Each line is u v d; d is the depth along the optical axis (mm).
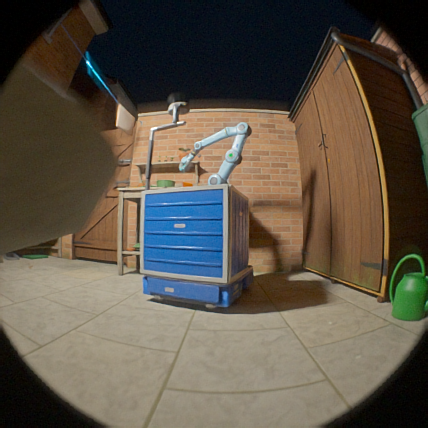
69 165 76
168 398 382
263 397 387
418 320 519
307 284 1680
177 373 516
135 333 777
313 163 2035
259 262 2462
